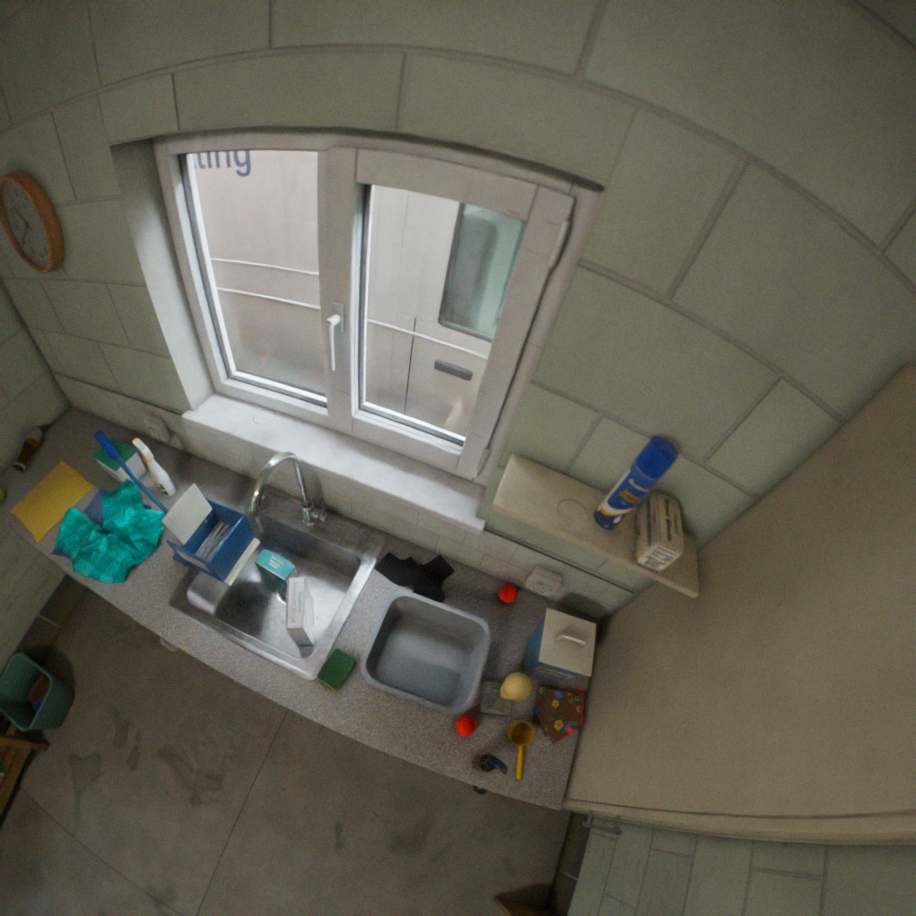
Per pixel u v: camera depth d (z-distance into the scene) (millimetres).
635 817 636
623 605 1092
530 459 773
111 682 1496
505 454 786
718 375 480
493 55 231
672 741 626
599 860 1262
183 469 1164
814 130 173
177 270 684
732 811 416
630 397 577
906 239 198
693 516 727
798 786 334
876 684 285
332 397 947
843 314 315
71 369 988
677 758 590
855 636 336
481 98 280
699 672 636
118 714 1435
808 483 492
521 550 1034
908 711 234
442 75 262
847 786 270
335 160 435
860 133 145
